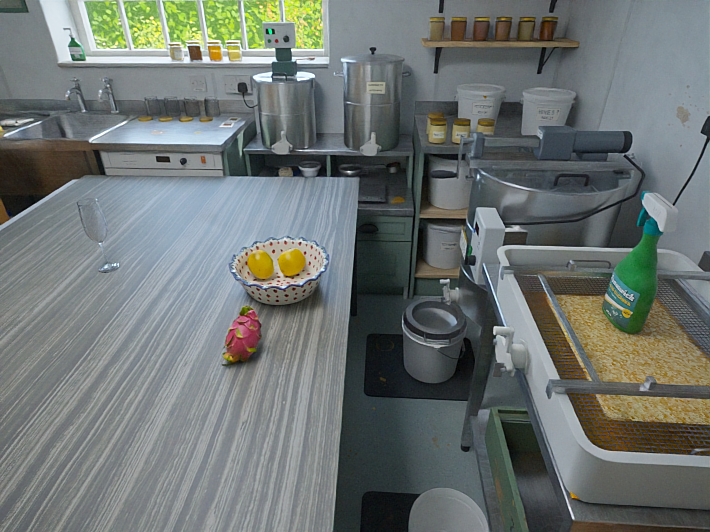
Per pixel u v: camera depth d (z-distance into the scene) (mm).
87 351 1046
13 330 1113
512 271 1002
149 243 1491
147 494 748
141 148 2077
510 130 2209
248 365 1004
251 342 995
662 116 1461
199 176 2025
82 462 800
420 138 2101
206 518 714
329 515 717
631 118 1643
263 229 1573
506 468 1224
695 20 1319
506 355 877
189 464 795
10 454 815
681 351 876
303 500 738
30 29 2423
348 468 1607
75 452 817
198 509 726
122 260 1398
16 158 2173
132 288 1267
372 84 2105
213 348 1052
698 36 1304
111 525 705
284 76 2217
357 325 2289
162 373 985
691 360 856
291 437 842
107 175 2044
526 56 2331
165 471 784
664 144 1446
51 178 2216
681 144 1364
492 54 2336
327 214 1675
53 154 2150
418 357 1881
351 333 2237
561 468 723
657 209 823
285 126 2236
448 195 2219
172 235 1539
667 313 984
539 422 822
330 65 2416
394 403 1857
